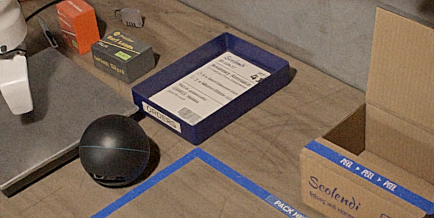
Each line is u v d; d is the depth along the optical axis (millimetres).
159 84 1523
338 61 1494
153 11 1774
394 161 1306
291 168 1334
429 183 1268
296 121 1429
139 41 1588
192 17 1738
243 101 1441
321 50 1516
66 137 1382
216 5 1702
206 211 1274
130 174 1303
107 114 1422
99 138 1286
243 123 1438
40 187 1353
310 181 1223
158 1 1807
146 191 1323
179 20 1733
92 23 1644
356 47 1438
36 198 1332
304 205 1264
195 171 1350
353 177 1152
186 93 1514
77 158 1404
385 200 1114
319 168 1190
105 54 1568
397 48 1209
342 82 1506
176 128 1415
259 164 1349
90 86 1495
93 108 1440
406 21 1180
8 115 1448
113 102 1449
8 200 1333
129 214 1284
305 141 1384
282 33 1580
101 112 1429
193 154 1384
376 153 1330
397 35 1201
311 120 1427
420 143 1241
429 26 1280
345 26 1433
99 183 1348
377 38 1231
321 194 1218
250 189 1303
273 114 1450
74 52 1675
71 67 1551
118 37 1607
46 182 1362
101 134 1288
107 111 1429
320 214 1245
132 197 1314
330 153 1195
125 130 1295
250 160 1359
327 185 1196
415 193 1111
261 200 1282
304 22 1514
